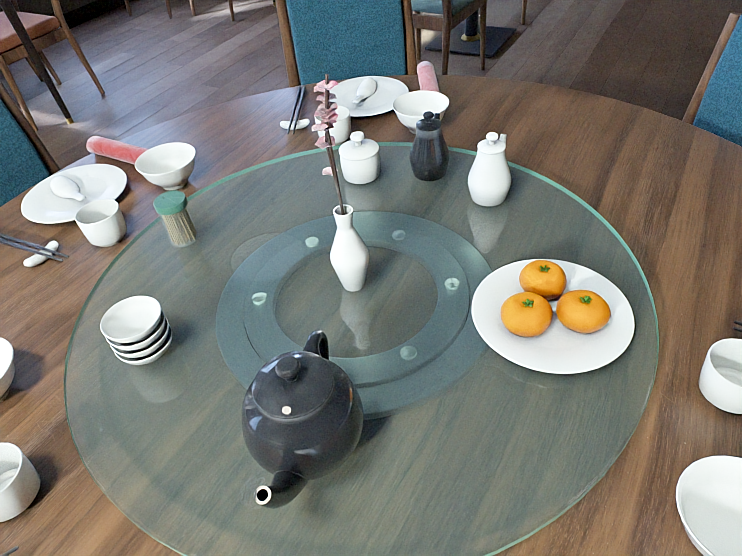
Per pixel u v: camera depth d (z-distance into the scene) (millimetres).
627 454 626
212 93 3220
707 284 800
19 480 613
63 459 686
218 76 3390
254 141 1220
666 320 759
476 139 1144
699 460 554
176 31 4043
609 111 1178
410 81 1367
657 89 2787
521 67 3110
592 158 1057
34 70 3519
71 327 851
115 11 4523
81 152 2843
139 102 3217
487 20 3662
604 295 738
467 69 3149
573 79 2946
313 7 1661
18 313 885
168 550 594
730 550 535
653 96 2740
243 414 560
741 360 667
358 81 1360
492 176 880
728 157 1020
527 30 3481
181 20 4212
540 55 3198
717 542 542
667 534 562
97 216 1008
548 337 700
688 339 733
